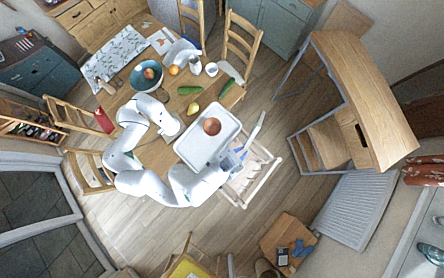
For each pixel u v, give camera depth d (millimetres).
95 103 1797
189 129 913
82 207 1514
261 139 1703
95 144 1678
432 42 918
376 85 770
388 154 675
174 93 990
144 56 1061
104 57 1059
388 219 777
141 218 1513
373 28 1083
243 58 1205
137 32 1105
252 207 1550
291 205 1554
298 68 1917
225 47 1261
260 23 1707
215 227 1506
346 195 1258
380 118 720
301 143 1438
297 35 1468
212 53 1949
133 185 439
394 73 1177
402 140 694
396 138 696
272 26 1625
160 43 1086
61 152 1631
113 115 958
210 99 981
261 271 1204
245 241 1478
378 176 1036
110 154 503
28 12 1250
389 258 634
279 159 732
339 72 776
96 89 969
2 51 1205
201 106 971
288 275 1141
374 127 707
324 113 1782
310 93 1838
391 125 713
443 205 647
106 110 966
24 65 1221
